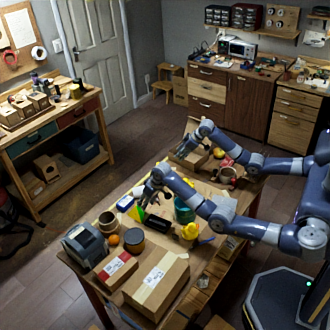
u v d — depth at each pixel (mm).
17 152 2176
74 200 2785
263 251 2253
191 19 3566
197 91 3366
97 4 2966
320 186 1085
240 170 1710
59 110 2342
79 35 2934
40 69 2725
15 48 2440
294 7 2671
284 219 2472
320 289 1352
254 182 1616
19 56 2493
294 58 3067
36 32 2535
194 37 3684
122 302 1160
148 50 3836
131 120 3814
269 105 2902
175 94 3966
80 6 2818
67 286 2124
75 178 2789
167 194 1263
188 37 3738
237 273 2129
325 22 2701
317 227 993
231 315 1904
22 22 2404
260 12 2863
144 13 3532
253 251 2259
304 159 1315
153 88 4112
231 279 2097
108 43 3266
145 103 4136
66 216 2639
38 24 2547
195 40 3700
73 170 2835
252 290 1765
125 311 1131
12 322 1935
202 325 1868
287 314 1640
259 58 3126
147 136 3519
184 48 3871
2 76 2439
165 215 1488
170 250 1331
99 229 1385
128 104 3912
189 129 1820
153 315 1039
